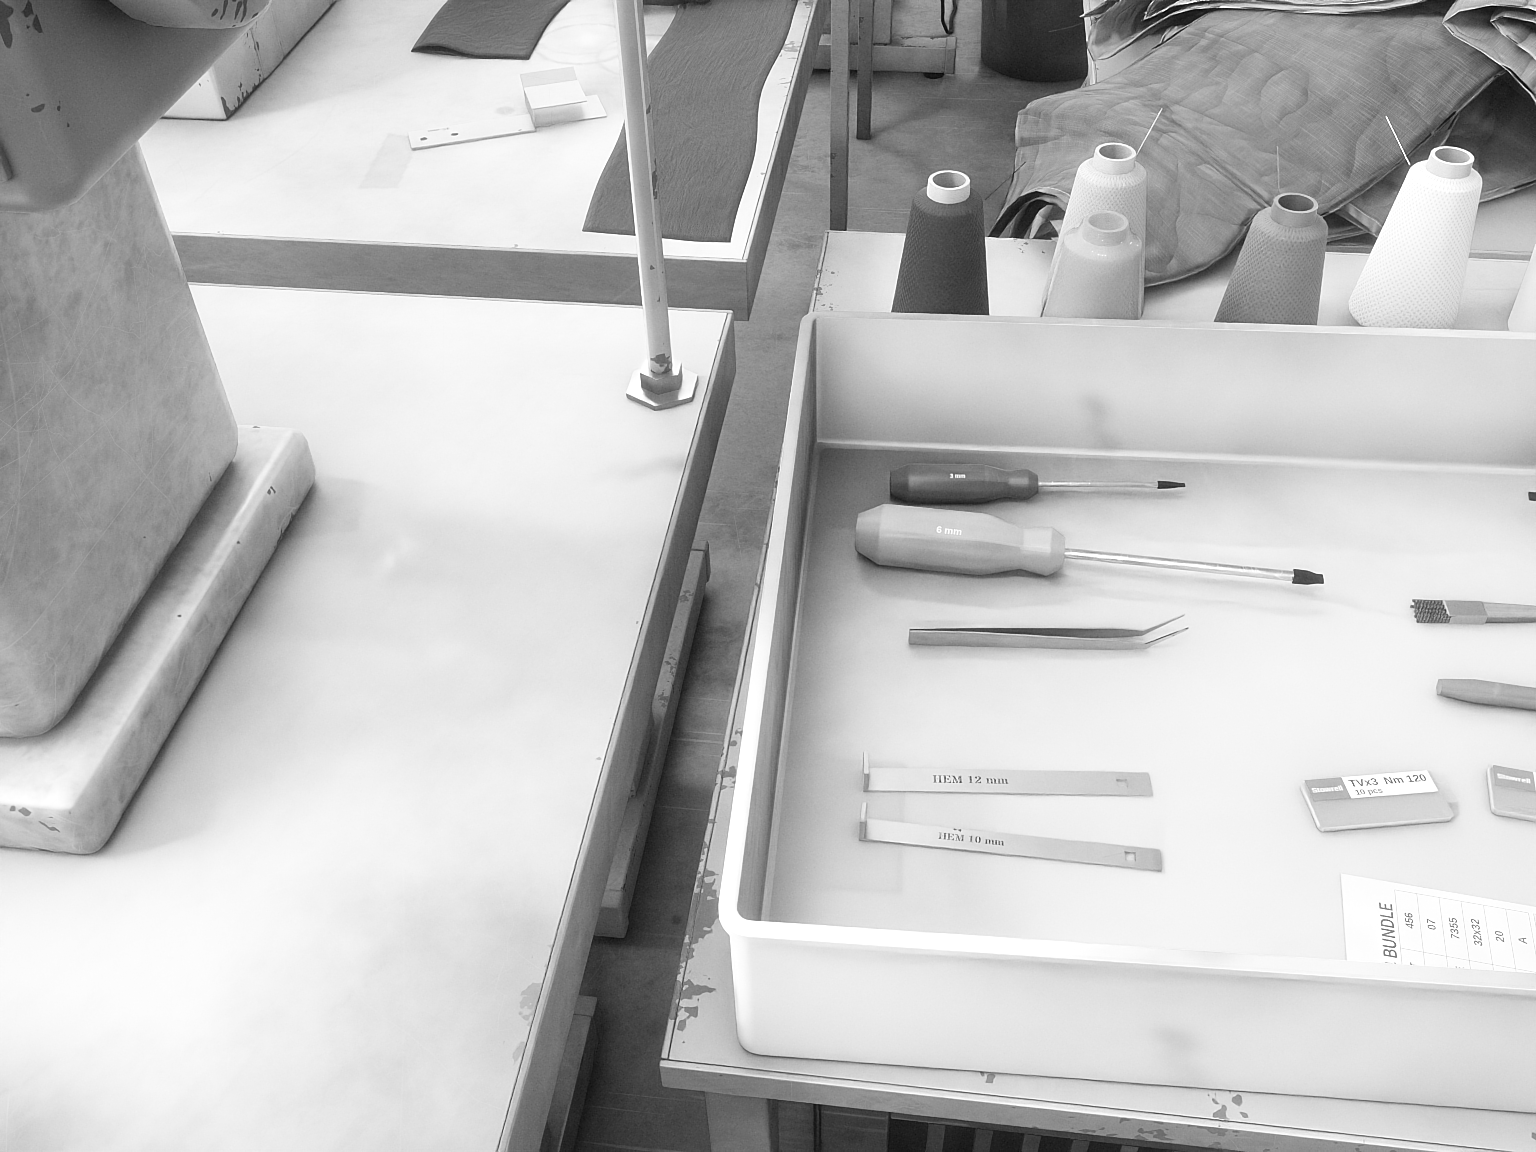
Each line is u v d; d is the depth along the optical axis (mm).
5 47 335
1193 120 963
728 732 624
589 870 508
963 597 677
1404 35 943
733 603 1685
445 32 1033
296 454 633
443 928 481
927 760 605
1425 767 596
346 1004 461
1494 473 736
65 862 504
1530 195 994
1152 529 710
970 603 674
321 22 1066
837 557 700
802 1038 497
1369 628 656
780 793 593
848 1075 505
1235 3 1022
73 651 501
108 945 479
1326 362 705
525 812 516
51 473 481
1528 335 686
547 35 1039
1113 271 719
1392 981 435
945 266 770
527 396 707
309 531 634
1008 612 669
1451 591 673
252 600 602
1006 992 465
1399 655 643
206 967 472
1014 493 721
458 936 479
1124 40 1137
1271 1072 483
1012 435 753
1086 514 720
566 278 820
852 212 2369
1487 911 543
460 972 468
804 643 657
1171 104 976
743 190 857
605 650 576
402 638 583
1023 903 551
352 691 562
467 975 468
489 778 528
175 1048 450
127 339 520
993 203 2382
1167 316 859
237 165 897
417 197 861
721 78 975
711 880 567
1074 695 630
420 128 930
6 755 500
